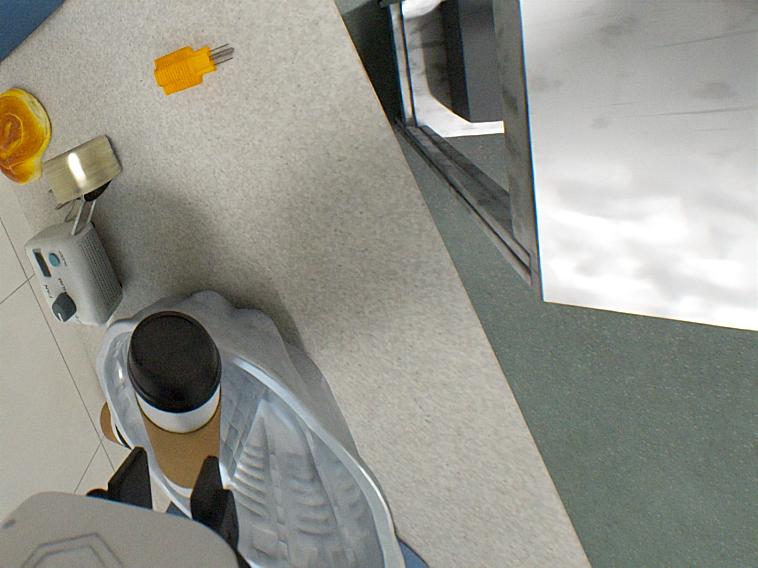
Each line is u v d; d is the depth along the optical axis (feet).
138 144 1.114
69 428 1.498
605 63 0.805
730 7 0.693
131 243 1.268
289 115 0.805
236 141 0.904
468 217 2.692
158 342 0.677
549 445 2.776
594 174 0.862
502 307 2.717
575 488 2.750
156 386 0.586
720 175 0.753
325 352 0.915
